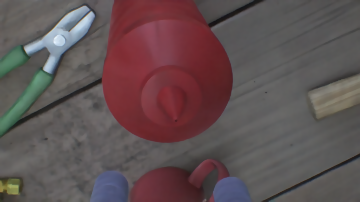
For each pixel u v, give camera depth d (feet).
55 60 1.639
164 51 1.030
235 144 1.846
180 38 1.042
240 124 1.821
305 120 1.839
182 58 1.030
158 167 1.850
